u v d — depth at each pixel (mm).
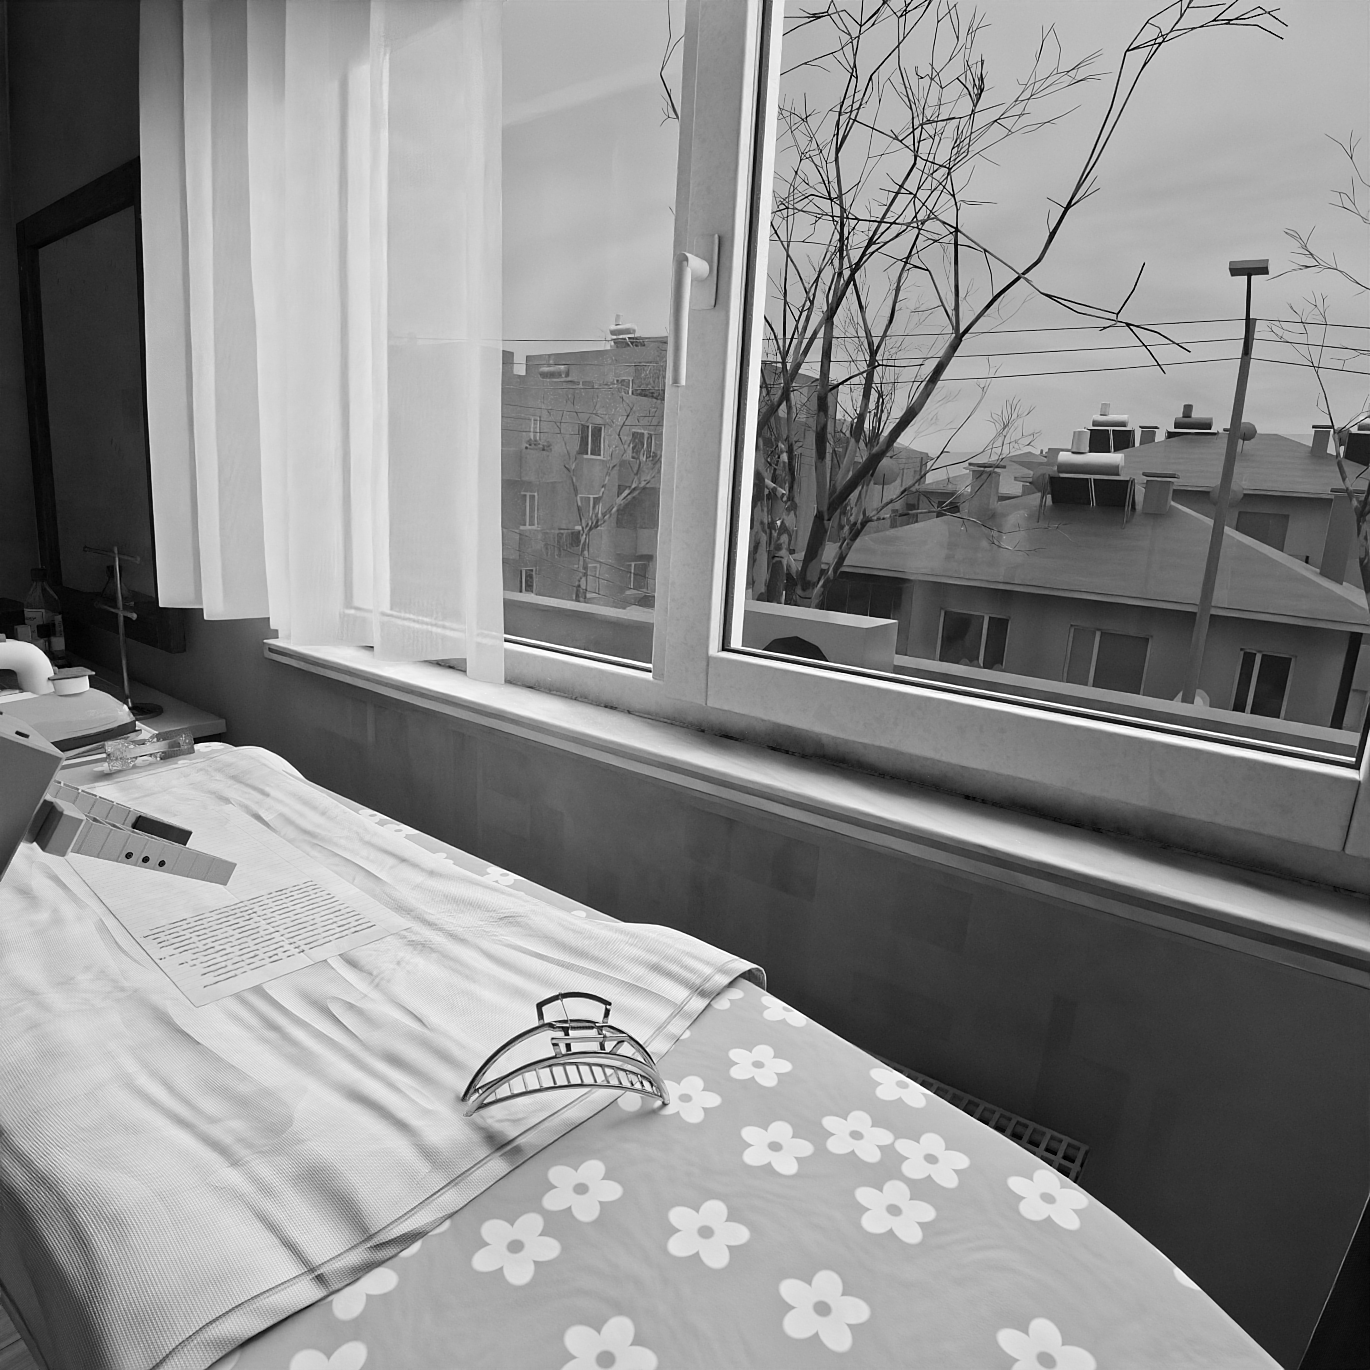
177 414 1182
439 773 1175
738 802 839
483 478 837
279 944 575
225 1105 422
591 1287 338
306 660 1288
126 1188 354
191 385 1179
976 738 765
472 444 875
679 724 992
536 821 1068
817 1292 341
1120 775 695
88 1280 316
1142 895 625
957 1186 400
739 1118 440
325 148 898
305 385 950
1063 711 740
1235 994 622
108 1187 353
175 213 1127
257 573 1183
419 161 846
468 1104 437
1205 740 676
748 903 887
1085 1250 364
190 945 565
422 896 657
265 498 1081
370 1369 297
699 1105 449
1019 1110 739
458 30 836
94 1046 451
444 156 858
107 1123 391
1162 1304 337
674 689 965
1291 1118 608
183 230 1134
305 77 879
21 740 364
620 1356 309
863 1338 321
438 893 662
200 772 890
